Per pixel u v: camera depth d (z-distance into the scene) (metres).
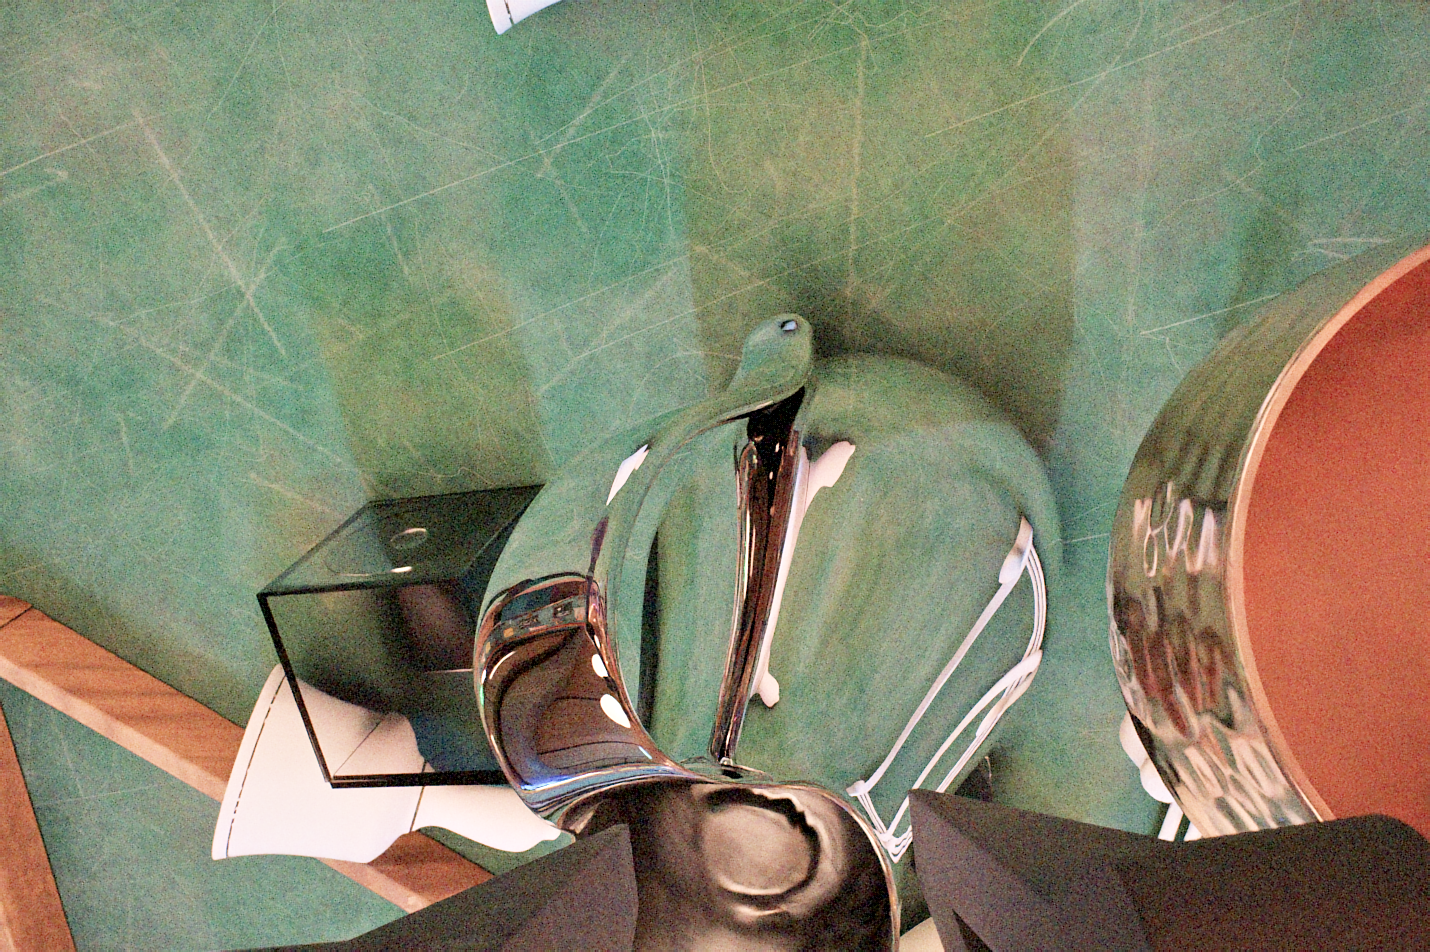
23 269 0.512
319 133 0.459
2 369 0.534
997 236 0.417
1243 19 0.376
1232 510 0.206
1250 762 0.211
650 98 0.426
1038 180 0.407
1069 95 0.395
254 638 0.559
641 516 0.489
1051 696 0.478
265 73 0.455
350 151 0.459
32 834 0.633
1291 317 0.226
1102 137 0.398
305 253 0.479
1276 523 0.283
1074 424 0.435
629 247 0.448
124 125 0.476
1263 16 0.375
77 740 0.608
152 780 0.607
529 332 0.470
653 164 0.434
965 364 0.436
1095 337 0.422
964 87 0.401
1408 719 0.275
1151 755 0.255
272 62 0.453
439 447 0.499
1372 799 0.274
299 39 0.447
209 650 0.568
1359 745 0.275
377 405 0.498
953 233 0.420
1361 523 0.280
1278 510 0.283
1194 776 0.236
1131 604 0.245
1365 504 0.281
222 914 0.632
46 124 0.484
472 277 0.467
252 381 0.507
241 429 0.517
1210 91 0.386
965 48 0.397
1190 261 0.406
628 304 0.456
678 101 0.424
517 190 0.450
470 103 0.441
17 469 0.553
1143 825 0.490
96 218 0.495
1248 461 0.207
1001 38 0.393
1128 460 0.435
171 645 0.572
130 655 0.580
